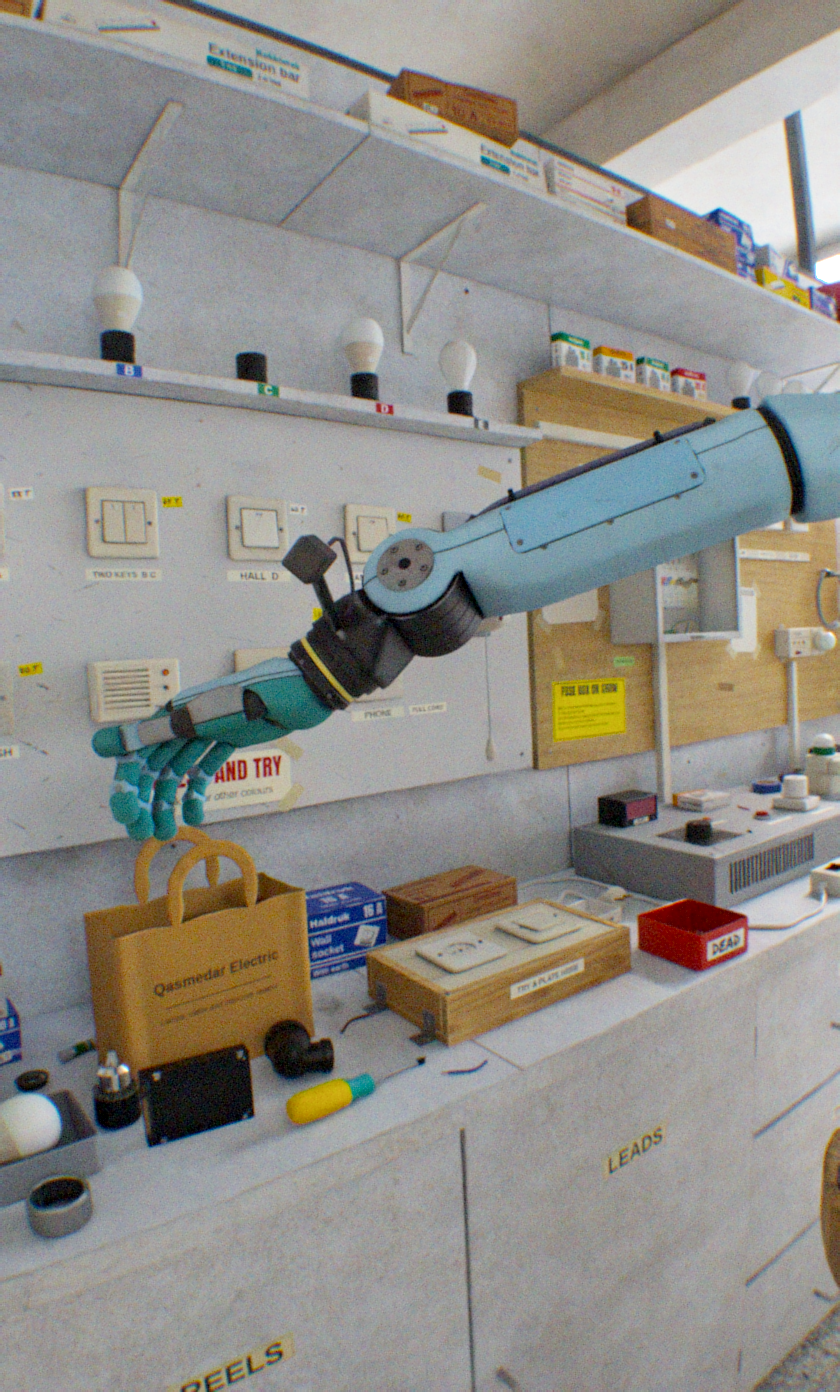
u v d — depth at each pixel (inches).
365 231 45.96
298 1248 25.80
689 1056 38.63
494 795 54.57
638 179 88.38
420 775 47.50
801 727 78.53
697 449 19.85
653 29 73.92
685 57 75.17
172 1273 23.15
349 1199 27.03
